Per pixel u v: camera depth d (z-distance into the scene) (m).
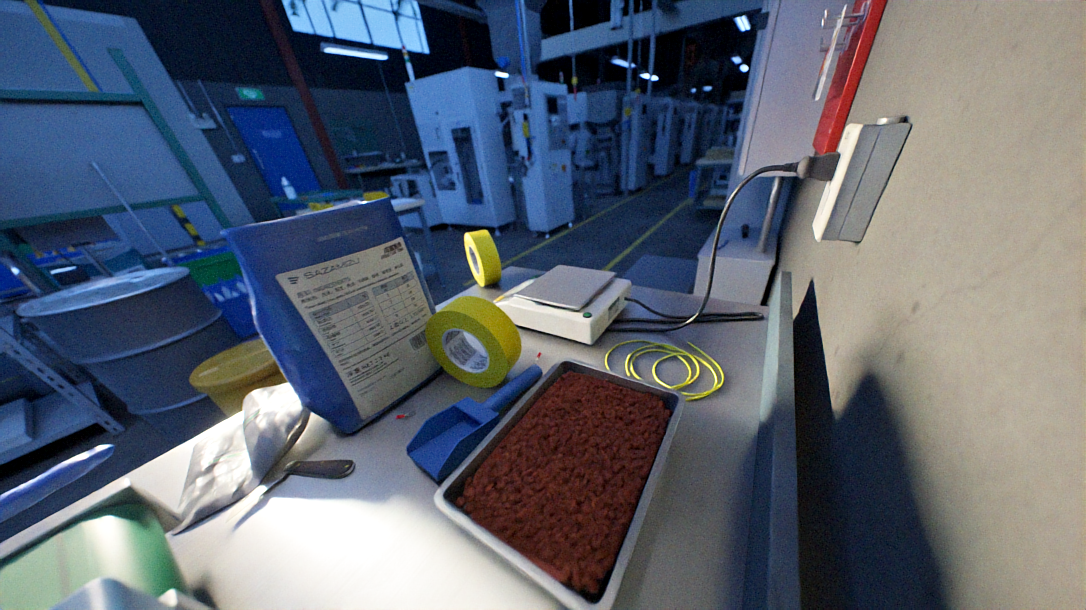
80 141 1.741
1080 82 0.136
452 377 0.526
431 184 4.894
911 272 0.236
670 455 0.370
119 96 1.788
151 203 1.961
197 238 3.997
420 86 3.831
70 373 1.746
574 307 0.550
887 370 0.235
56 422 1.506
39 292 1.370
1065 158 0.134
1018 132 0.165
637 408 0.394
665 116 7.341
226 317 1.902
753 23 6.933
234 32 5.442
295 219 0.323
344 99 6.957
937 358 0.183
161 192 2.011
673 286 2.558
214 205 2.184
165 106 4.982
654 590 0.263
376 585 0.281
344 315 0.378
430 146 4.204
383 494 0.356
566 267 0.718
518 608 0.260
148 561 0.239
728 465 0.353
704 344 0.550
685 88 16.282
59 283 1.815
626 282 0.662
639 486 0.309
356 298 0.386
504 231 4.588
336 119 6.912
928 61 0.305
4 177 1.590
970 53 0.232
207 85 5.293
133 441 1.550
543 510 0.300
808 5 0.899
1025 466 0.118
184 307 1.387
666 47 18.267
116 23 4.479
